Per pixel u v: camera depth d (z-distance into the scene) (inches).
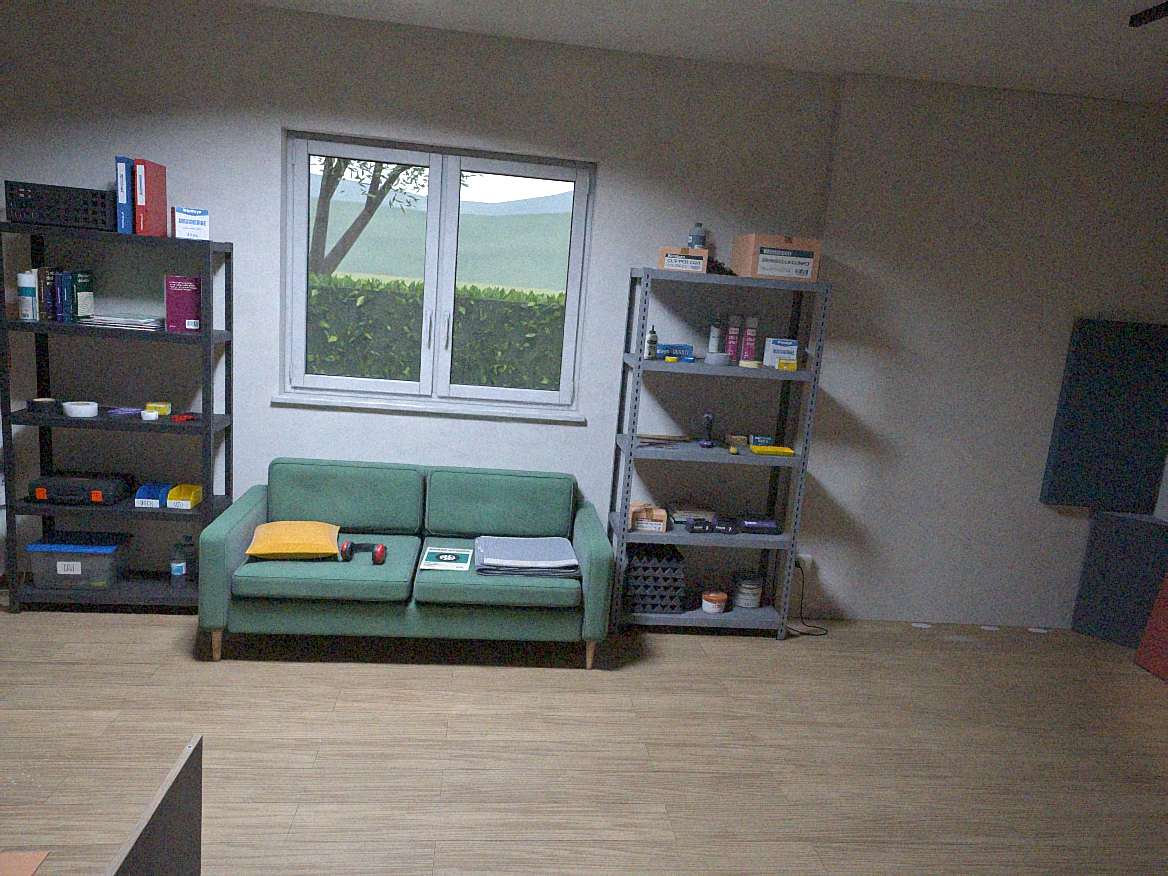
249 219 160.18
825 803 118.46
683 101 164.53
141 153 156.08
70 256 158.17
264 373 165.93
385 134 159.85
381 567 146.52
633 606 170.73
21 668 137.29
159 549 170.40
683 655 161.03
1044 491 184.18
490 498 163.85
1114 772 133.84
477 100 160.44
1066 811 122.18
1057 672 168.70
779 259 158.21
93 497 155.39
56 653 142.88
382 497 161.42
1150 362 179.71
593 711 137.58
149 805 60.63
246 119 156.82
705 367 159.29
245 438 167.96
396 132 159.98
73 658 141.62
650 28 145.93
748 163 168.17
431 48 157.85
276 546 144.55
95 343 161.56
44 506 153.56
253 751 119.41
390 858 100.46
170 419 157.07
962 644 178.19
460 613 145.56
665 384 175.06
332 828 104.85
